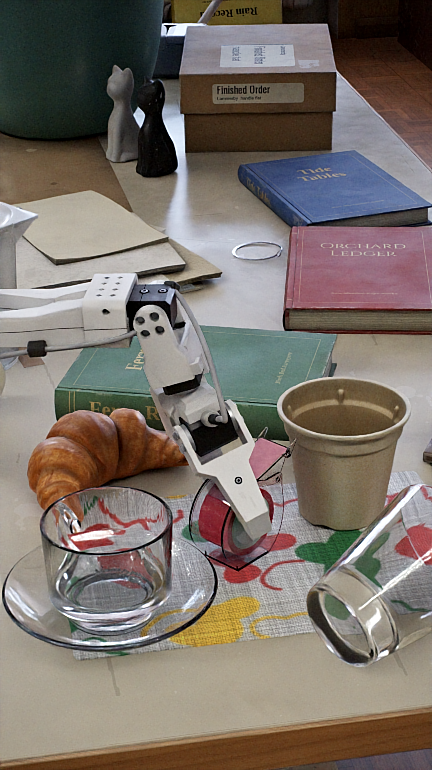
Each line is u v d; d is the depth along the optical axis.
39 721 0.913
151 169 1.808
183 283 1.493
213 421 0.987
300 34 2.011
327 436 1.043
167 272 1.514
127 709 0.921
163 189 1.773
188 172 1.826
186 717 0.913
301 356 1.290
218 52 1.936
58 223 1.615
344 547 1.075
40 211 1.654
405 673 0.947
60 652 0.974
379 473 1.075
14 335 1.001
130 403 1.232
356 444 1.048
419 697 0.925
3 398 1.299
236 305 1.465
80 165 1.857
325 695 0.929
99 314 0.986
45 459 1.114
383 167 1.826
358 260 1.492
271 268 1.548
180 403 1.018
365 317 1.396
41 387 1.316
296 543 1.081
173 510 1.125
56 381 1.326
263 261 1.565
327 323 1.401
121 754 0.890
